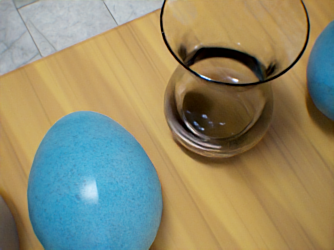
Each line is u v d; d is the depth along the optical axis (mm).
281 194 306
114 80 334
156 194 259
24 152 314
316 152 316
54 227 245
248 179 309
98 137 258
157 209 259
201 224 298
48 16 1333
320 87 293
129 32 348
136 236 248
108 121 272
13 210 300
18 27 1318
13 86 332
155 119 324
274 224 299
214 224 298
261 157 315
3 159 312
